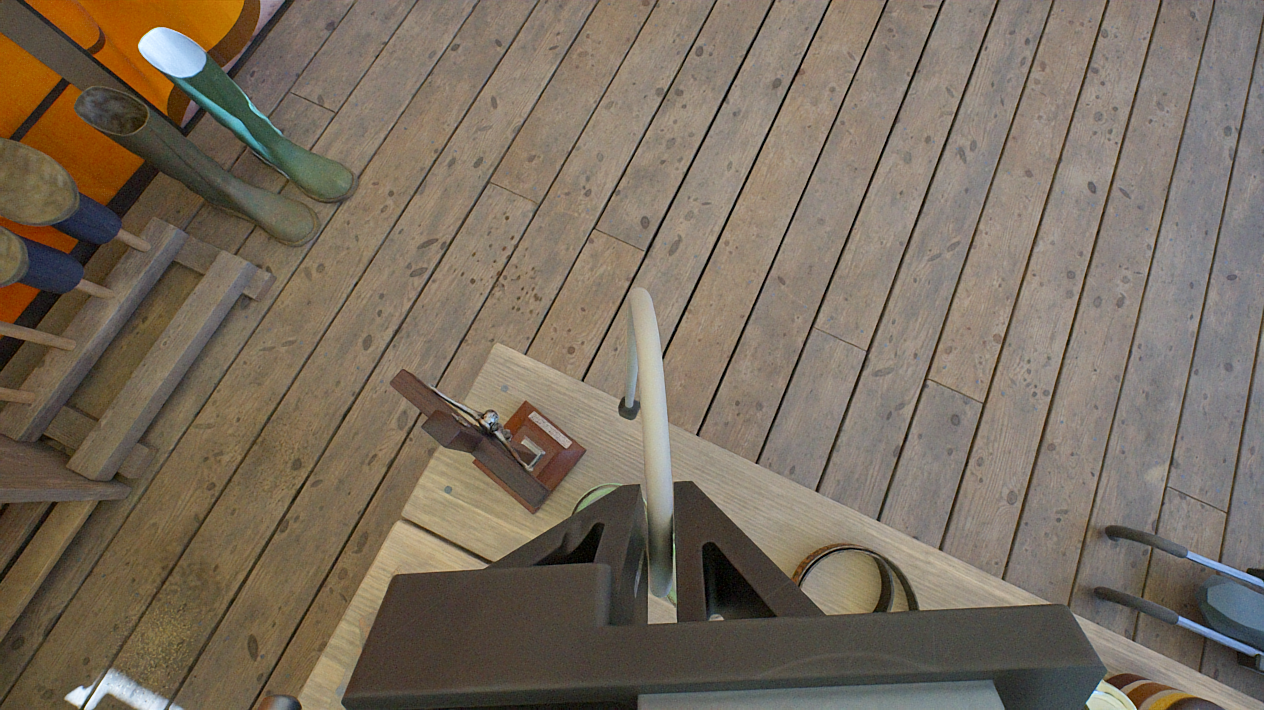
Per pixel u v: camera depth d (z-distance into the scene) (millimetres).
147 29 1278
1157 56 1684
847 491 1327
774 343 1411
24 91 1143
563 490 573
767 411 1367
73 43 1181
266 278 1368
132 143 1115
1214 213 1558
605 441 587
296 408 1323
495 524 562
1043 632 66
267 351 1353
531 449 543
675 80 1593
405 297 1401
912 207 1523
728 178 1522
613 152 1527
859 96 1605
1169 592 1301
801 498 581
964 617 68
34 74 1146
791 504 579
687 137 1548
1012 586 568
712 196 1506
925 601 561
